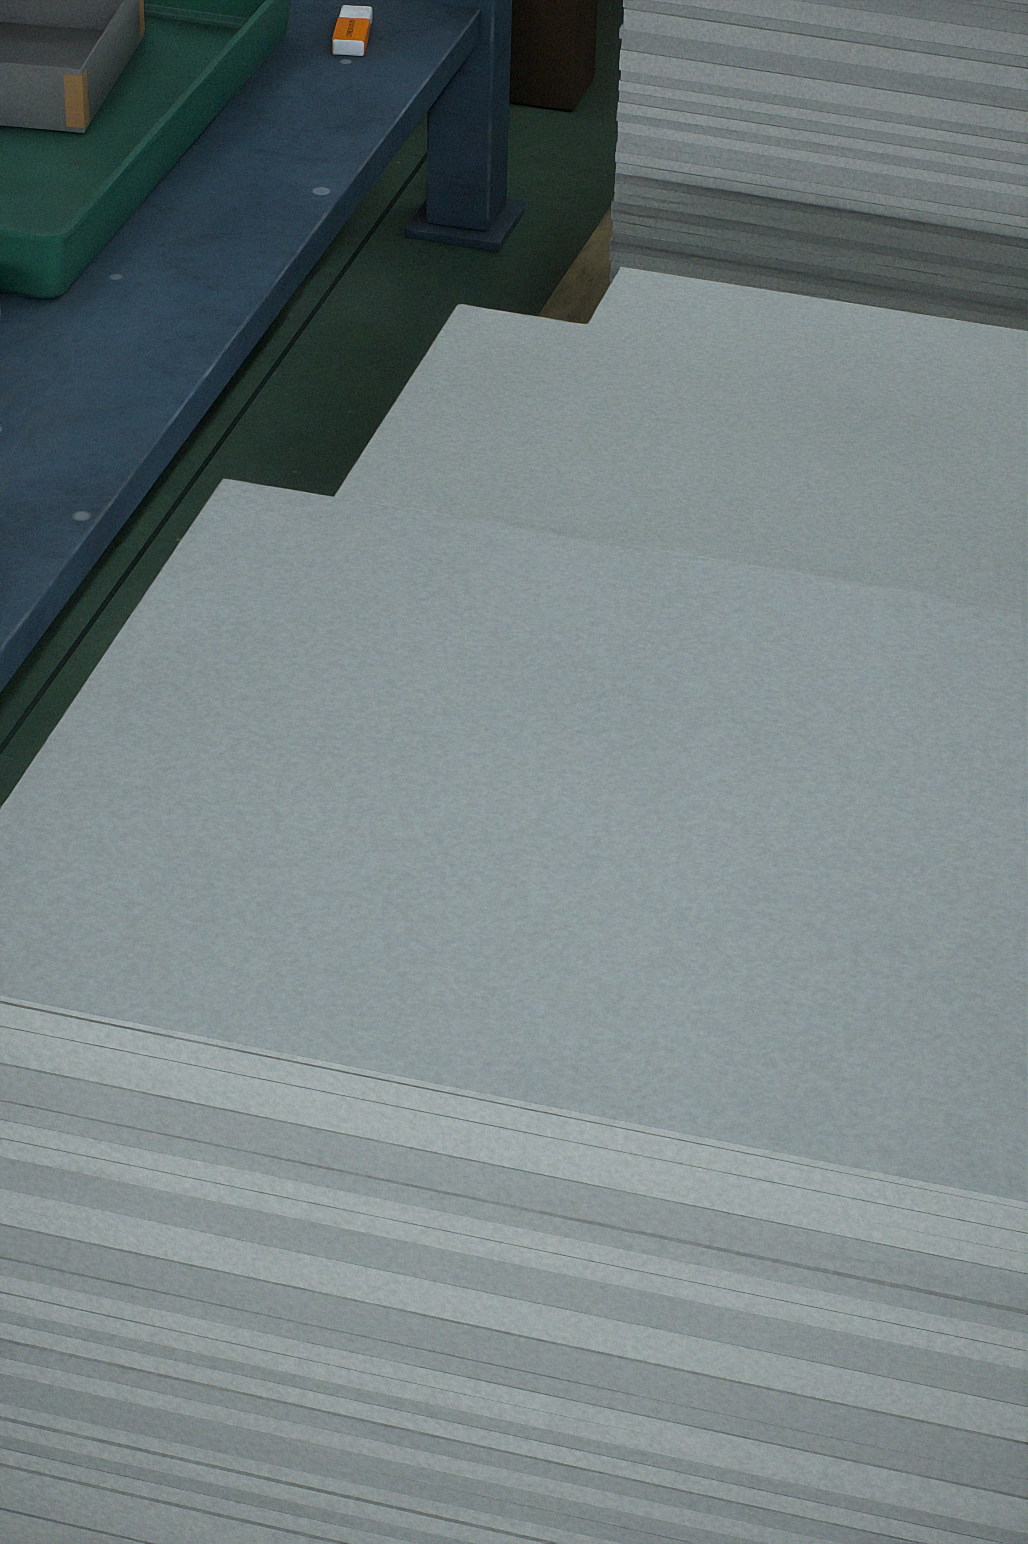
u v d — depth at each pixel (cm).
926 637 116.2
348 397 230.6
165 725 110.6
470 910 103.1
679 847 106.0
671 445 144.3
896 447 144.7
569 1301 100.3
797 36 175.5
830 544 138.2
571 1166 97.1
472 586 118.0
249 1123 99.5
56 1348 107.7
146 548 214.2
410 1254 100.9
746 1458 102.0
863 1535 102.6
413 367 234.3
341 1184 99.9
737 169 181.1
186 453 224.0
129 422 190.6
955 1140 95.3
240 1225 102.1
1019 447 145.0
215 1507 110.1
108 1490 110.9
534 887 104.2
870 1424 99.8
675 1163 95.9
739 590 118.3
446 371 149.0
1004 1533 101.1
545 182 258.4
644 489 141.3
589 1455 103.9
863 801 108.3
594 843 106.1
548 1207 98.3
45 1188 103.5
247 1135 99.9
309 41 233.8
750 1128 95.4
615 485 141.5
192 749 109.6
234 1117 99.5
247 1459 108.3
